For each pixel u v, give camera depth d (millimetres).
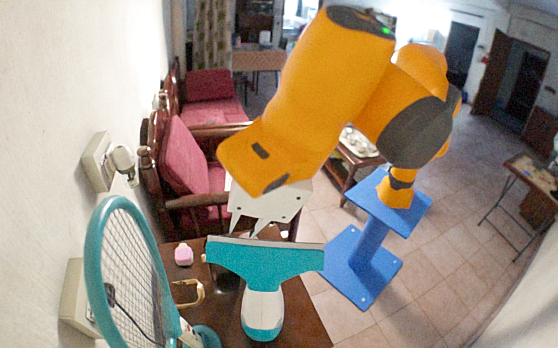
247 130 239
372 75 178
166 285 325
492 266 1231
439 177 2184
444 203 1842
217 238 387
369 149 1616
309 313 558
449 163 2444
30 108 188
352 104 194
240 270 373
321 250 390
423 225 1618
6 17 107
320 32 169
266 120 236
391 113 225
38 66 198
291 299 592
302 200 304
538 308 426
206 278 617
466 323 910
